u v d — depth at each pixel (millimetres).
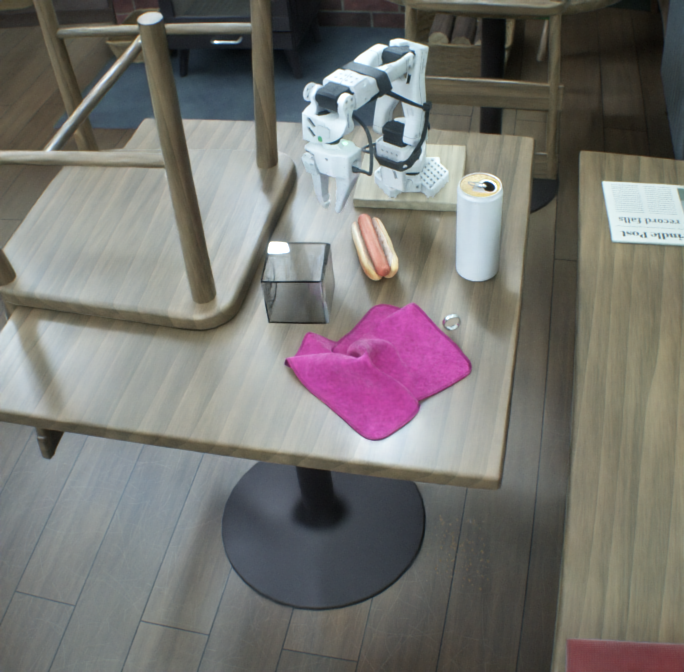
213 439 1010
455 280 1167
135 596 1676
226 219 1252
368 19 3301
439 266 1189
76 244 1243
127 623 1634
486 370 1051
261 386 1061
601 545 1185
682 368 1400
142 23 806
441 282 1167
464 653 1543
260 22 1166
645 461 1277
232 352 1105
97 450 1947
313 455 985
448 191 1280
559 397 1952
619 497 1238
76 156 976
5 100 3196
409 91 1138
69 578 1713
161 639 1606
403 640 1573
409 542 1708
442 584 1649
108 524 1803
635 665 999
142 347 1124
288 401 1041
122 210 1292
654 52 3074
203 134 1479
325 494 1656
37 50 3496
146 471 1896
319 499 1659
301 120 2853
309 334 1093
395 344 1084
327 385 1044
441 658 1540
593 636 1088
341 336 1110
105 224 1271
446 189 1284
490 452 965
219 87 3066
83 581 1707
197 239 1043
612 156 1838
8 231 2571
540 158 1946
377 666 1539
